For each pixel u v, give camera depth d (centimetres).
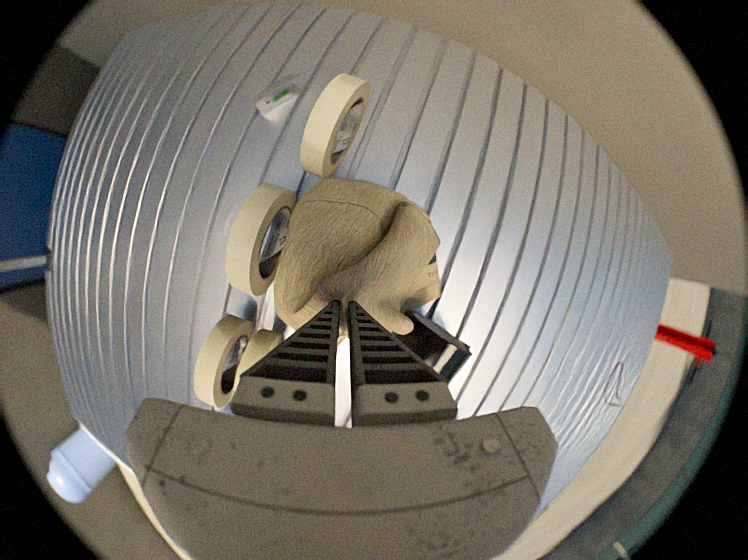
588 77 28.0
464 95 28.3
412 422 6.7
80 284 27.2
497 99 27.9
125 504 100.0
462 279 31.1
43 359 53.4
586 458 43.3
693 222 29.8
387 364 8.6
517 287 31.8
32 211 40.5
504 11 24.7
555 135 28.9
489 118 29.3
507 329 32.6
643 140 29.9
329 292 14.9
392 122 27.8
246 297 29.8
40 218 49.1
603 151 29.6
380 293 18.4
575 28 17.6
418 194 29.3
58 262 25.7
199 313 29.7
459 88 27.3
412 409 6.5
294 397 6.5
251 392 6.4
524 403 35.4
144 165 25.9
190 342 30.8
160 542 132.2
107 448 33.3
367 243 18.3
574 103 39.7
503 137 28.7
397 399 6.8
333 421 6.3
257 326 31.1
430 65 26.6
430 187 29.3
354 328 11.4
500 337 32.7
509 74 27.0
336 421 33.1
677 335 40.6
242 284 19.8
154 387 30.9
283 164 27.8
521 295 32.0
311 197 21.8
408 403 6.7
